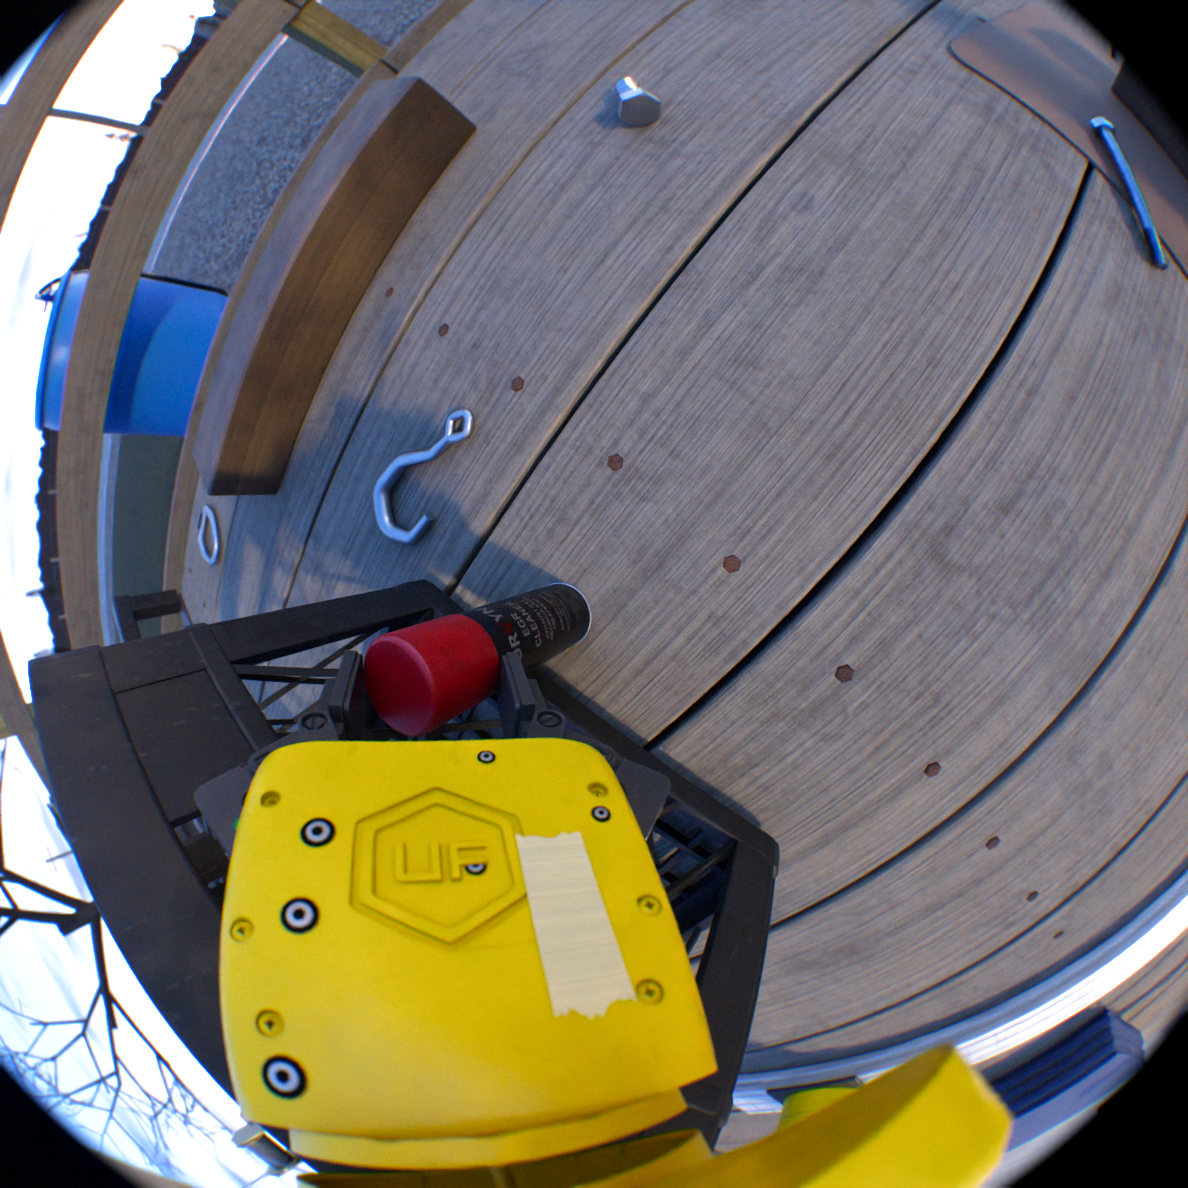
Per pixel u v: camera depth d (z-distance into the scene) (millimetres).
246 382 316
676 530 253
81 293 537
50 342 497
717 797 260
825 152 170
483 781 101
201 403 905
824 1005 228
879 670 209
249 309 300
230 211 1665
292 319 308
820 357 203
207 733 130
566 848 86
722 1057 94
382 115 211
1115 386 113
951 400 173
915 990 190
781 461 222
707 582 248
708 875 262
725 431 233
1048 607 157
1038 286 139
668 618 261
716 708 255
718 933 154
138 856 74
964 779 186
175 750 115
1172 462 93
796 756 235
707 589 249
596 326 258
